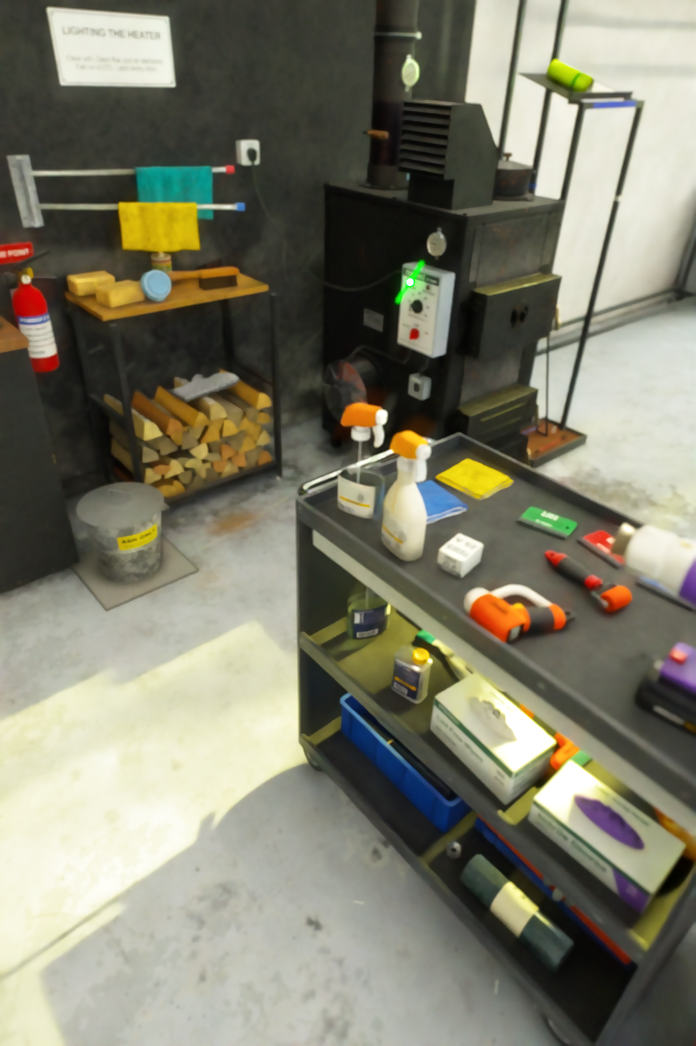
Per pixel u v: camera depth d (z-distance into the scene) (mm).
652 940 1090
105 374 2862
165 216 2484
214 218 2867
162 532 2809
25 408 2207
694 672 949
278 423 3042
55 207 2392
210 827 1752
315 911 1591
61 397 2785
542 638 1117
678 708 960
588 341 4922
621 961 1390
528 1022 1428
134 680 2148
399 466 1204
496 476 1526
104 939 1531
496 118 3649
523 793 1295
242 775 1879
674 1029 1430
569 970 1386
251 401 2950
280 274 3202
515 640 1111
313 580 1535
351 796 1680
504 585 1226
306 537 1452
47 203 2440
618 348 4818
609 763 1012
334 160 3118
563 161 4161
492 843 1593
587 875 1171
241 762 1913
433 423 2790
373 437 3126
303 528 1432
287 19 2702
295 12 2711
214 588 2527
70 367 2753
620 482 3271
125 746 1946
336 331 3067
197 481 2919
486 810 1246
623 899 1140
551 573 1260
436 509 1408
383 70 2528
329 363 3188
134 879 1640
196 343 3075
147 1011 1422
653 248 5321
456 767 1336
